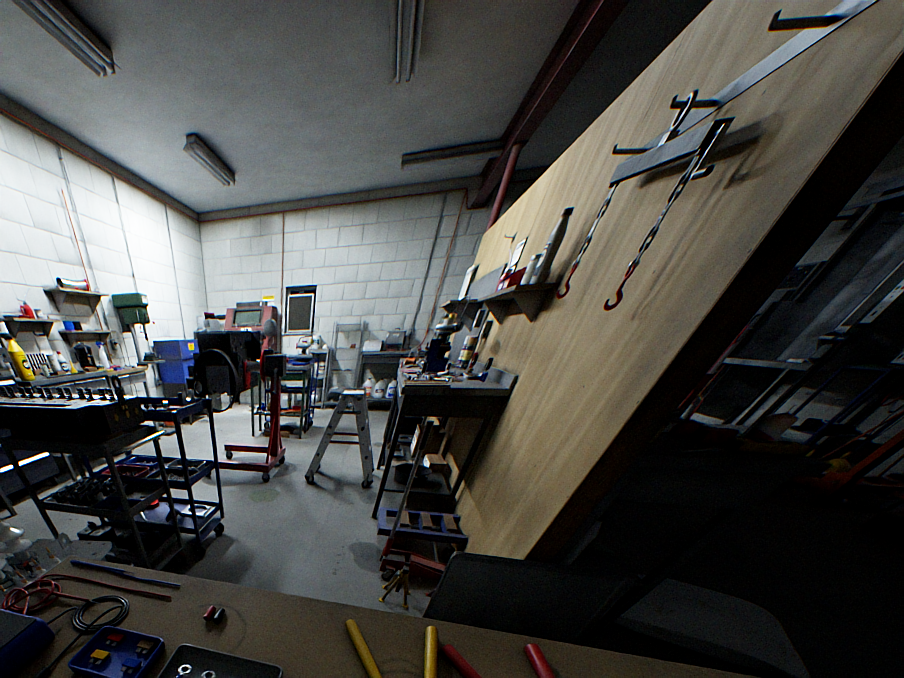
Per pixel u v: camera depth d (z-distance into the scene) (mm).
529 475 1410
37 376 3089
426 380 2066
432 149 3560
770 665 1315
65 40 2009
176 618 391
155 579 455
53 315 3332
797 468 915
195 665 331
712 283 769
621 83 2664
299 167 3862
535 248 1886
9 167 2723
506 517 1535
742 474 977
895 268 2780
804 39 680
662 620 1461
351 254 5009
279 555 2186
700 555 2069
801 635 1528
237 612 397
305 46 2232
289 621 382
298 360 4100
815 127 629
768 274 706
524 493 1419
